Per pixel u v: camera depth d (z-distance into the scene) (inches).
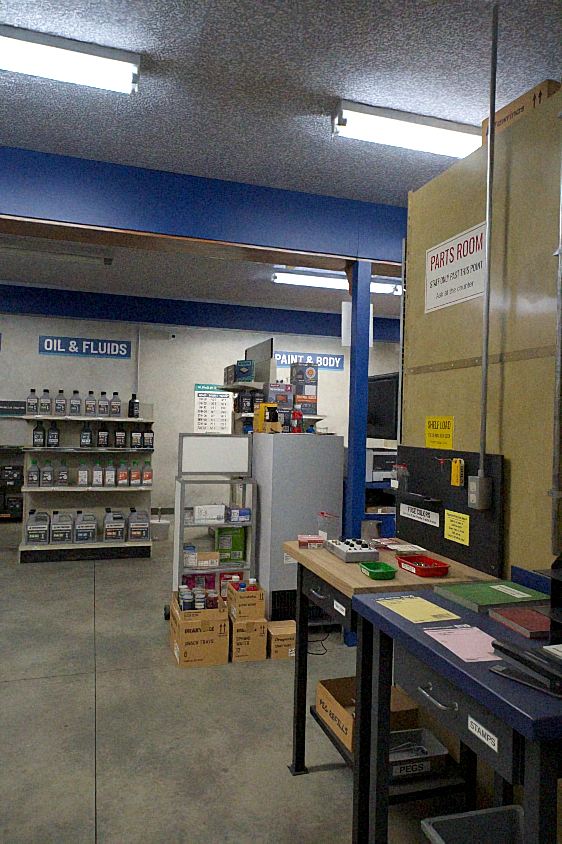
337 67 93.31
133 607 174.33
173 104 105.46
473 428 84.52
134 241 137.36
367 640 72.83
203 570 153.56
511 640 54.53
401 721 85.86
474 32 84.44
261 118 109.40
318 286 241.25
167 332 345.69
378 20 82.40
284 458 151.56
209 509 154.25
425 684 54.02
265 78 96.76
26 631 153.06
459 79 95.75
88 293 256.63
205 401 352.27
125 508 250.94
